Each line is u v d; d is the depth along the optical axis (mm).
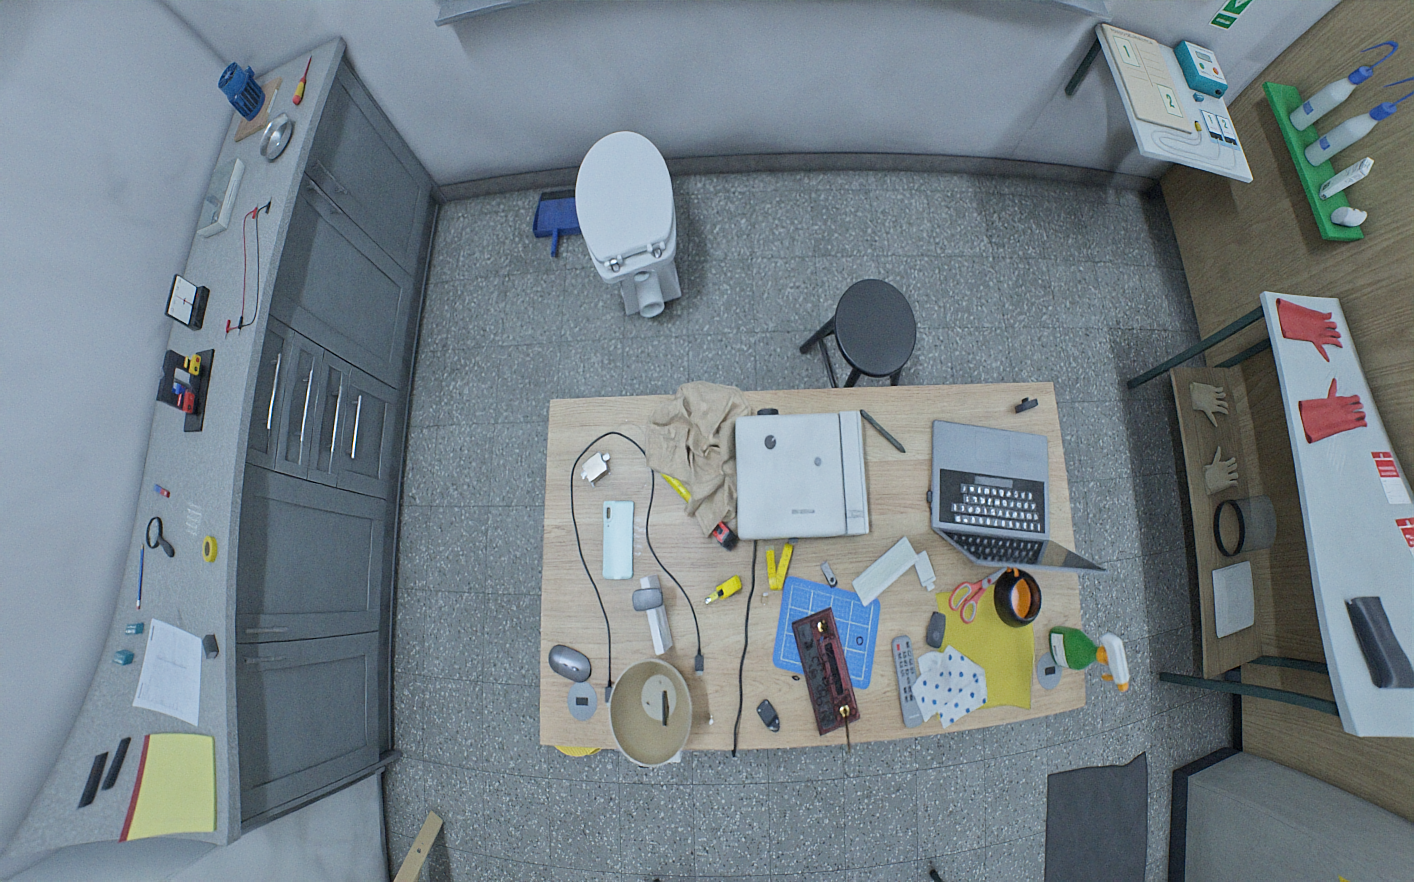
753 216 2105
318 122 1255
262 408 1133
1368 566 950
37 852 814
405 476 1899
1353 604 919
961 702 996
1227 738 1554
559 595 1068
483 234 2128
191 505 963
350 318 1539
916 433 1127
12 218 794
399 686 1720
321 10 1182
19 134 807
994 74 1637
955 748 1641
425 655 1746
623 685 963
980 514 1067
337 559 1440
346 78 1399
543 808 1627
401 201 1818
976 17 1434
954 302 2003
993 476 1085
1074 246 2055
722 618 1052
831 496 1010
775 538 1048
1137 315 1979
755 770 1649
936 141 1976
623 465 1127
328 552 1398
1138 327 1966
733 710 1011
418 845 1420
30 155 815
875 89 1744
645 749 934
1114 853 1500
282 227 1148
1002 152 2007
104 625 882
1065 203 2104
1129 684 1650
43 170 825
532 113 1781
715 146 2013
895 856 1567
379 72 1478
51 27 850
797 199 2119
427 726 1688
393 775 1643
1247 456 1578
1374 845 951
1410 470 1003
